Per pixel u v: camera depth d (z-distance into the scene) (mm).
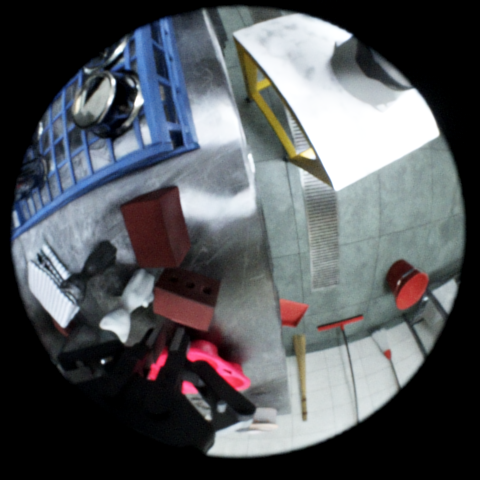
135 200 194
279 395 431
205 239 250
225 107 188
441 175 861
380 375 961
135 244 202
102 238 266
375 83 204
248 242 247
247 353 338
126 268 283
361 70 199
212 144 206
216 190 225
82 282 190
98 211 249
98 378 71
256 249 249
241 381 344
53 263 283
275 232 1166
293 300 1352
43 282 261
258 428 412
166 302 231
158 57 155
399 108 274
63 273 289
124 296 231
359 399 859
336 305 1351
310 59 268
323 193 1049
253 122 941
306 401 990
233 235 245
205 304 226
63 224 266
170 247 200
